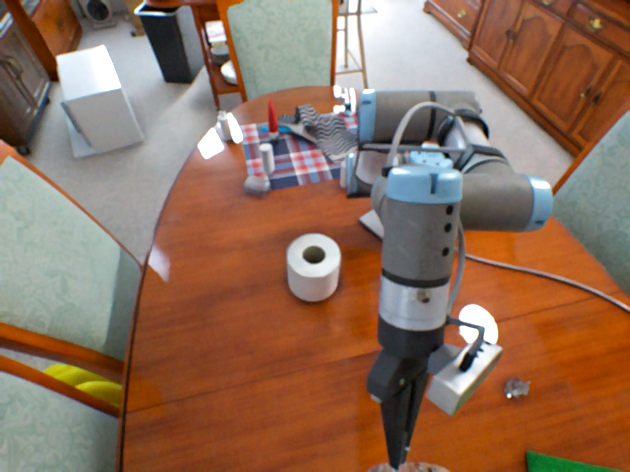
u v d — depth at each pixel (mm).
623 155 912
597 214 968
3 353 1495
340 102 1283
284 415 648
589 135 2085
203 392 674
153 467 600
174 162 2245
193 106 2634
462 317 765
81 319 754
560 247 878
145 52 3172
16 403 556
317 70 1455
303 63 1427
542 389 673
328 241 771
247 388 678
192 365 705
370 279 825
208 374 694
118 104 2157
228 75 2372
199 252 876
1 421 526
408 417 392
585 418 642
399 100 528
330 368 700
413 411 390
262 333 745
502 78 2661
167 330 751
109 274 906
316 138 1116
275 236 905
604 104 1966
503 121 2493
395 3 3838
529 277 825
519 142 2347
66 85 2115
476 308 778
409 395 370
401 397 355
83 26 3523
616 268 924
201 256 868
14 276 645
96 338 782
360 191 782
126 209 1999
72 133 2414
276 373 695
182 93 2746
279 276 831
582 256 861
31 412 572
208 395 670
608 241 941
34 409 579
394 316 332
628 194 898
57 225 798
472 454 609
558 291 802
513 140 2360
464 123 495
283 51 1389
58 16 2957
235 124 1204
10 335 612
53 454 582
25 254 686
